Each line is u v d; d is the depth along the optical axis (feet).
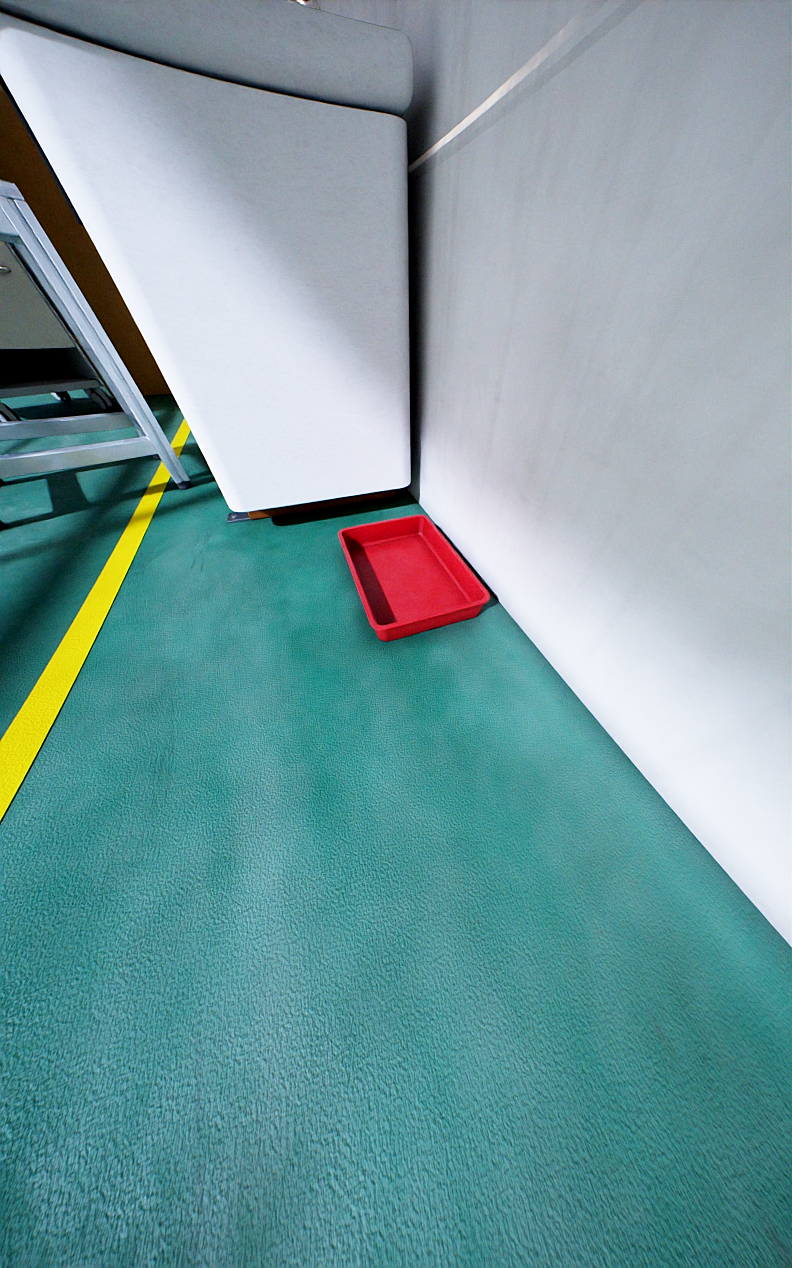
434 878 1.051
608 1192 0.732
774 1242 0.719
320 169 1.489
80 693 1.556
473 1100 0.789
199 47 1.254
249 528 2.660
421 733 1.394
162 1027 0.867
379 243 1.684
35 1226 0.734
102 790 1.254
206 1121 0.782
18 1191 0.756
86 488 3.182
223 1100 0.797
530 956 0.935
